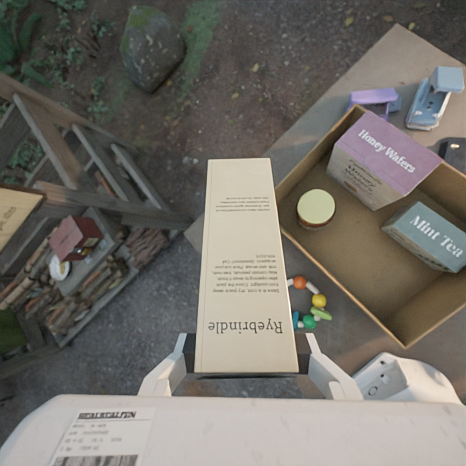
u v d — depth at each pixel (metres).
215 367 0.123
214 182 0.198
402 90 0.504
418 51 0.498
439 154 0.473
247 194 0.190
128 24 1.528
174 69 1.857
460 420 0.088
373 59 0.527
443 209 0.465
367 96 0.467
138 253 1.717
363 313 0.507
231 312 0.139
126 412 0.096
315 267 0.546
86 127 1.474
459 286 0.389
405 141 0.351
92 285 1.677
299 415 0.092
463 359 0.445
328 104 0.555
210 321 0.136
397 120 0.504
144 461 0.081
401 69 0.507
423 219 0.414
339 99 0.547
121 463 0.081
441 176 0.394
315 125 0.563
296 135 0.577
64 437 0.089
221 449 0.083
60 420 0.095
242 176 0.201
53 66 2.251
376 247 0.501
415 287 0.473
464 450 0.080
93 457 0.083
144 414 0.095
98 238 0.831
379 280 0.496
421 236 0.414
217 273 0.153
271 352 0.127
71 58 2.113
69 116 1.359
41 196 0.715
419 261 0.473
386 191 0.379
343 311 0.520
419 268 0.473
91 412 0.097
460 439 0.083
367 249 0.506
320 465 0.078
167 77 1.873
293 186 0.548
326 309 0.533
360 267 0.509
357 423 0.089
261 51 1.623
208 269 0.154
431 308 0.398
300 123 0.576
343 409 0.094
